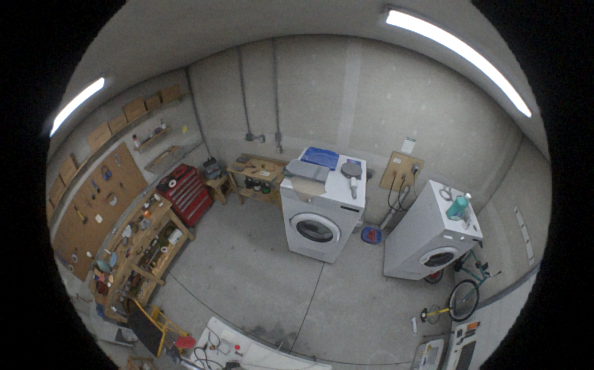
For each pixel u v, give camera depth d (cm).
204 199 244.9
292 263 203.9
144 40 21.2
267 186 257.4
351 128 159.6
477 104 65.9
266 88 158.9
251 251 215.7
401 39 60.7
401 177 170.8
